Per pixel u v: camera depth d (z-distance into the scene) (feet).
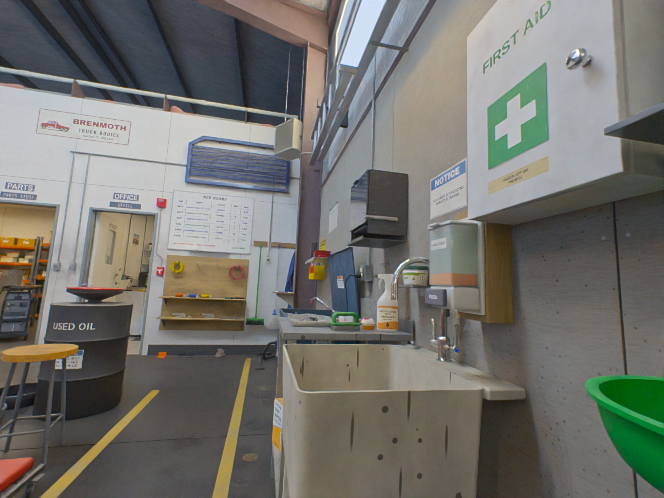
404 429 2.406
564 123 1.954
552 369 2.445
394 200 5.124
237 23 16.687
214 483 5.585
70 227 14.590
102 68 23.474
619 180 1.726
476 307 2.810
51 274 14.228
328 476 2.269
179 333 15.048
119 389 8.847
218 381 11.227
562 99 1.980
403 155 5.479
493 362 3.053
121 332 8.788
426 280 4.207
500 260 2.879
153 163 15.658
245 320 15.744
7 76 23.279
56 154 14.808
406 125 5.446
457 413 2.505
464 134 3.772
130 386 10.360
